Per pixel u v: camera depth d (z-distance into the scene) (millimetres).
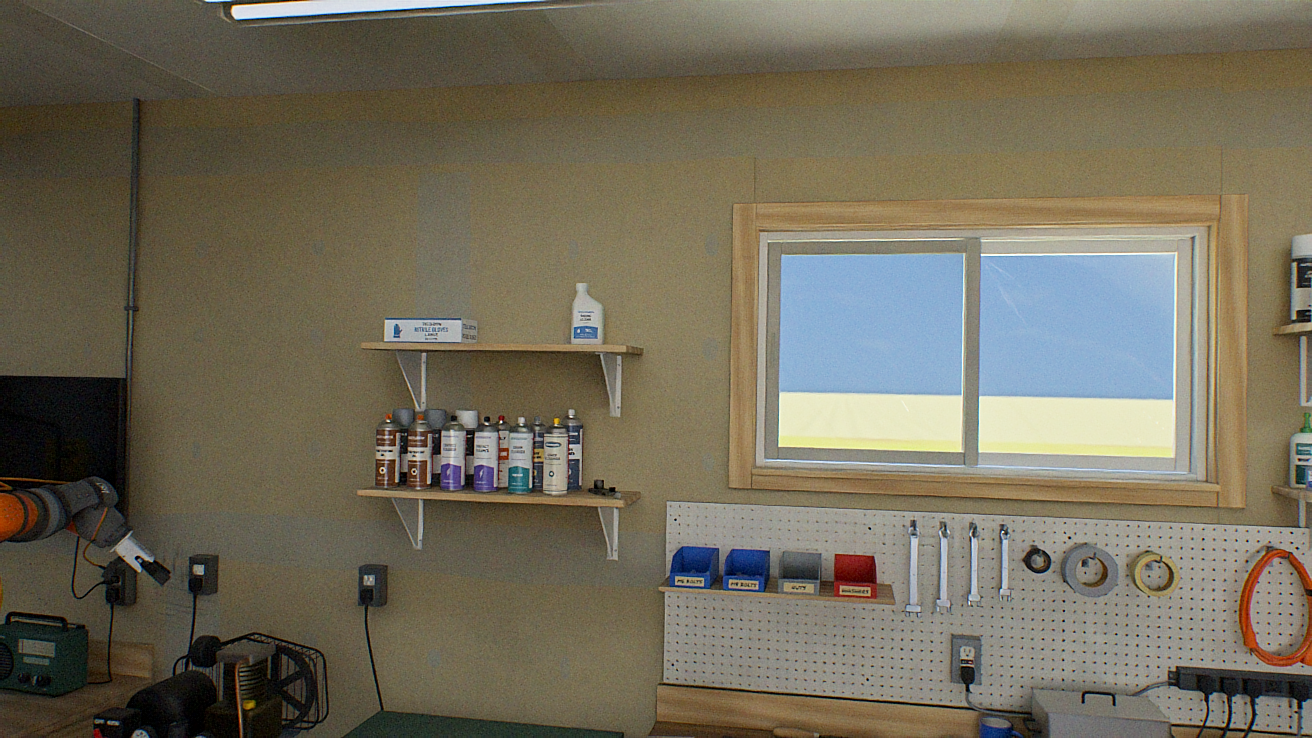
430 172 2841
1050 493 2477
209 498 2961
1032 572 2471
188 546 2971
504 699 2765
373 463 2858
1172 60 2453
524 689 2754
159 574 2691
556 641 2738
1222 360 2405
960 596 2504
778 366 2687
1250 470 2400
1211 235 2452
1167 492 2424
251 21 2130
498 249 2795
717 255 2670
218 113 2981
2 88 2935
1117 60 2478
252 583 2927
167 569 2774
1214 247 2431
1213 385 2424
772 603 2598
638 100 2722
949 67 2559
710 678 2626
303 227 2917
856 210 2586
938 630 2513
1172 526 2409
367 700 2847
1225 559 2385
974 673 2427
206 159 2985
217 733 2463
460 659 2793
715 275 2670
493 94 2807
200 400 2974
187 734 2363
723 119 2674
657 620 2683
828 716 2567
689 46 2462
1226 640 2380
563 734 2578
